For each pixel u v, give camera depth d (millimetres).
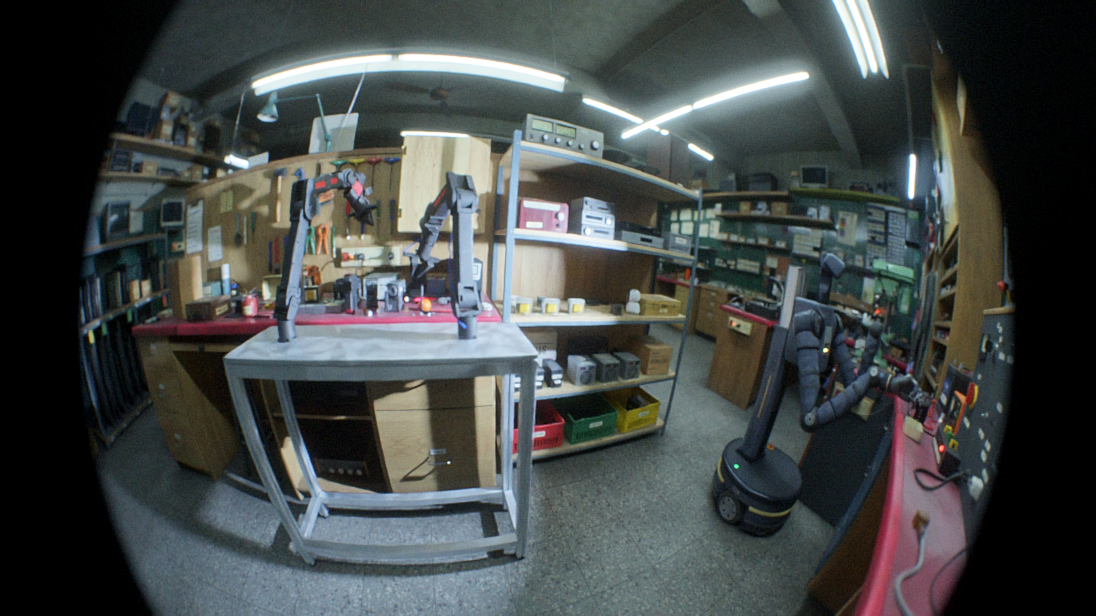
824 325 744
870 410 714
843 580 407
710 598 716
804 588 573
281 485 903
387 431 975
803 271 908
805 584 588
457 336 804
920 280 995
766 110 2120
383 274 1185
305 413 866
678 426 1946
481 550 862
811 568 645
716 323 4108
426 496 1032
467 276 774
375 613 585
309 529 689
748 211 3504
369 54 1054
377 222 1245
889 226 1390
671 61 1986
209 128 1160
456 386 1037
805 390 719
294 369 514
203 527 387
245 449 965
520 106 3530
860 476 709
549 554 984
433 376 656
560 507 1238
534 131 1085
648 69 2234
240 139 1855
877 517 369
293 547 656
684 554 946
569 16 1641
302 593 506
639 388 1980
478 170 1175
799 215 2654
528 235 1161
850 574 387
